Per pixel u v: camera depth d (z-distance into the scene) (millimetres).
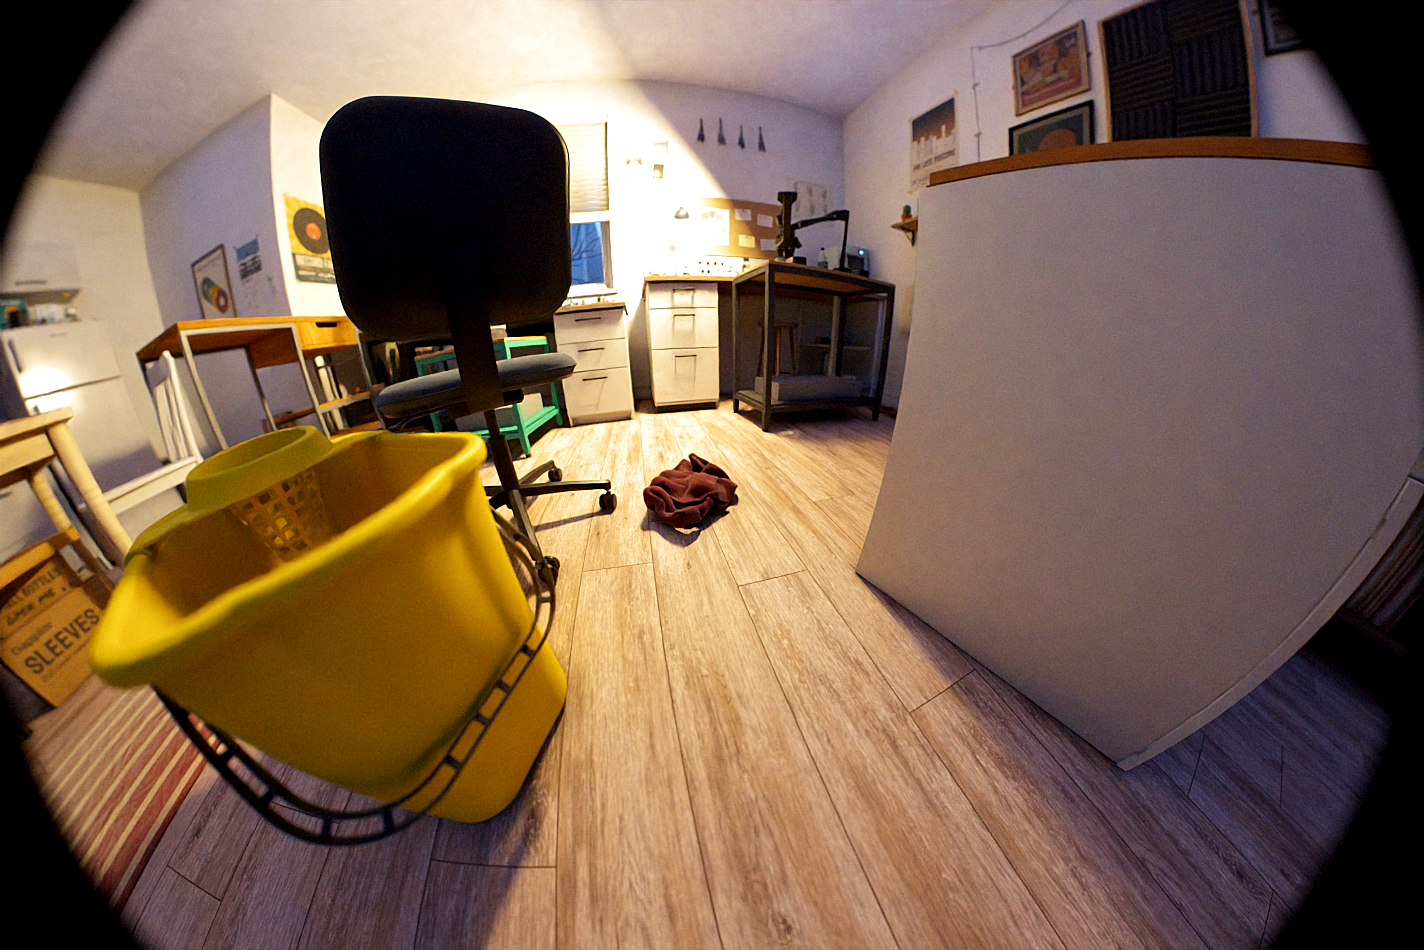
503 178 325
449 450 266
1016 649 313
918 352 398
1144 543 163
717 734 342
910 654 422
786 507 894
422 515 147
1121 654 175
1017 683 306
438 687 163
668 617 543
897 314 1884
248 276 672
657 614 549
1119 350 164
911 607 498
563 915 131
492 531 260
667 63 1167
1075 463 233
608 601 576
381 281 281
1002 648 334
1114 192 110
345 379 1438
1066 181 145
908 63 919
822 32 846
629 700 388
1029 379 265
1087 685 208
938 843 170
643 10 737
